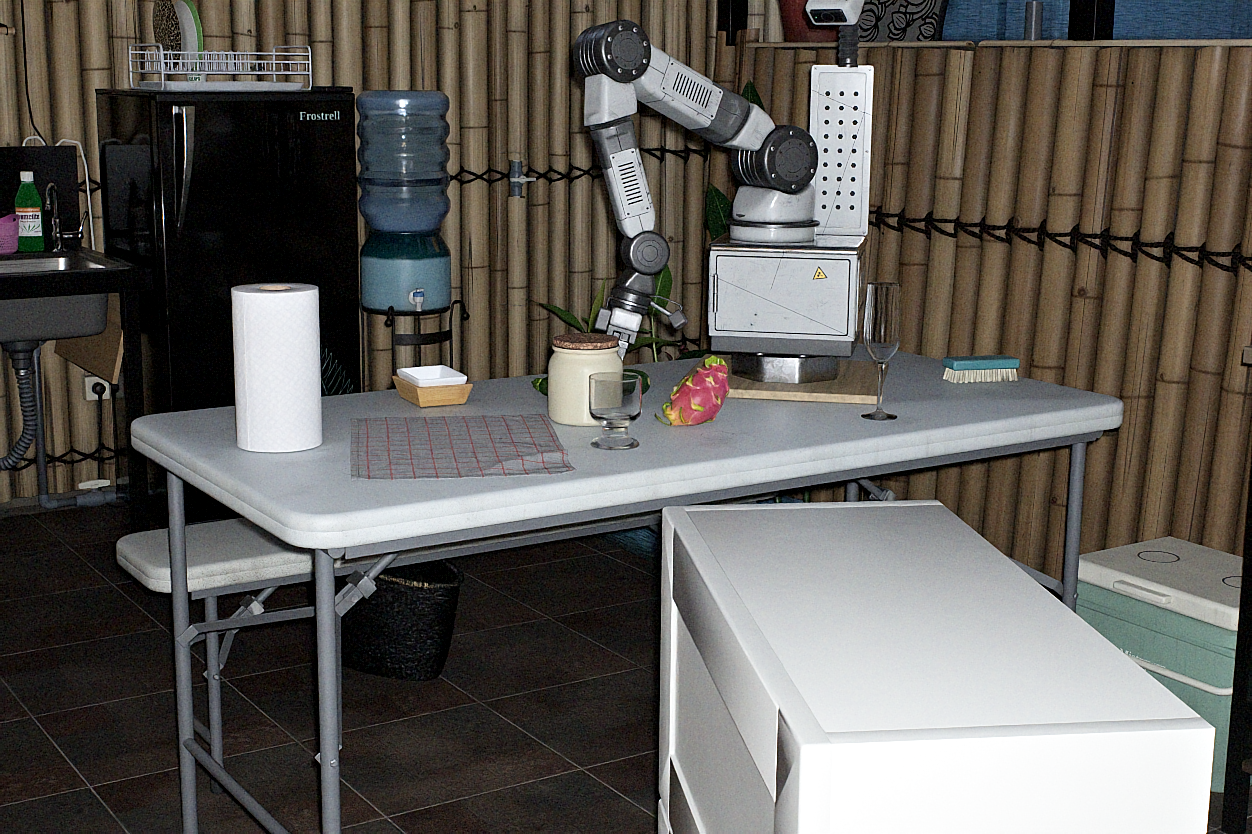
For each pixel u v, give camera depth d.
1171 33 5.874
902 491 4.328
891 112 4.197
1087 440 2.919
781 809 1.455
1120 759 1.416
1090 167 3.688
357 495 2.245
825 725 1.419
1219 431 3.479
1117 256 3.653
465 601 4.210
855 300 2.920
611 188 2.811
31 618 4.052
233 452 2.483
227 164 4.510
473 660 3.796
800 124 4.499
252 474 2.352
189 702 2.782
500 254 5.730
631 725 3.433
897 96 4.175
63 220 4.895
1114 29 5.720
